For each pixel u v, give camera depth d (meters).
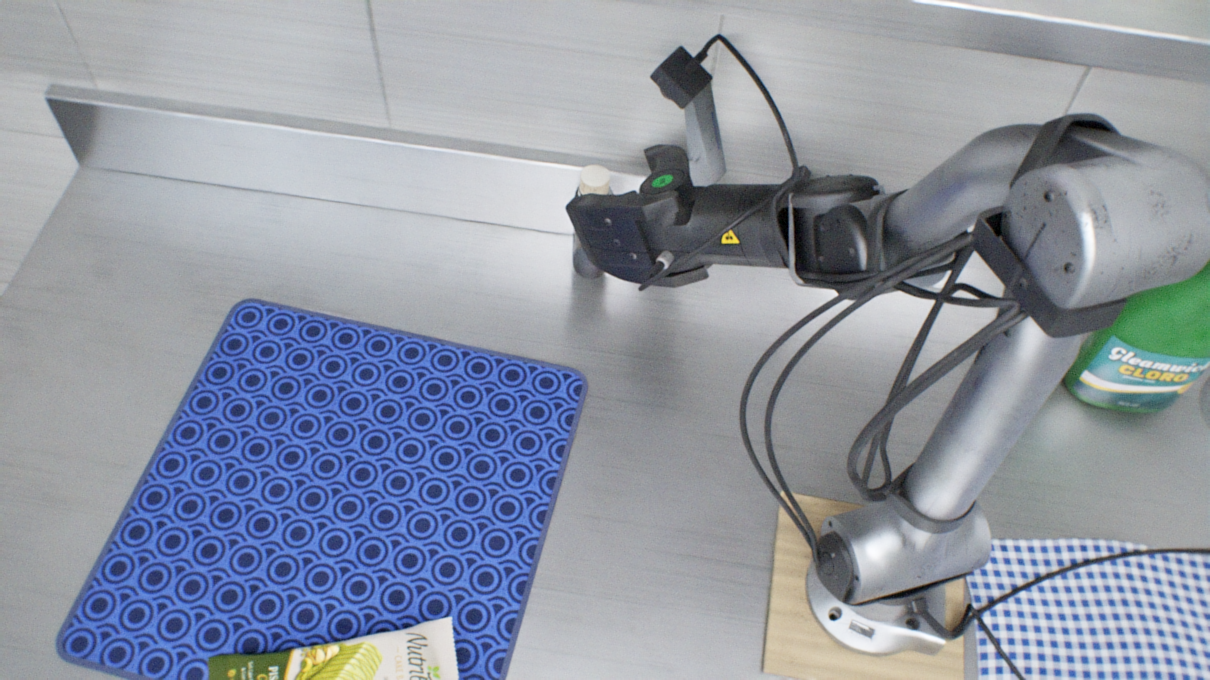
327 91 0.966
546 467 0.905
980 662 0.825
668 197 0.812
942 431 0.627
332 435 0.913
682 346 0.988
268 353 0.958
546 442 0.919
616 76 0.901
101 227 1.037
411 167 1.009
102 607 0.815
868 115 0.894
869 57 0.844
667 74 0.770
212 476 0.885
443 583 0.841
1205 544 0.895
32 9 0.932
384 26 0.892
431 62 0.918
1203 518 0.910
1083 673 0.824
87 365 0.944
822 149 0.935
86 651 0.795
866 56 0.844
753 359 0.983
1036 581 0.862
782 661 0.811
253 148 1.019
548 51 0.889
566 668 0.809
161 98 1.004
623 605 0.841
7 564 0.833
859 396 0.966
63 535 0.850
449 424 0.925
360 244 1.040
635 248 0.855
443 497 0.884
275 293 1.000
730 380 0.969
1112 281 0.450
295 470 0.892
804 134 0.924
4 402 0.918
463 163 0.993
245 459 0.895
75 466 0.886
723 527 0.884
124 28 0.936
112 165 1.073
